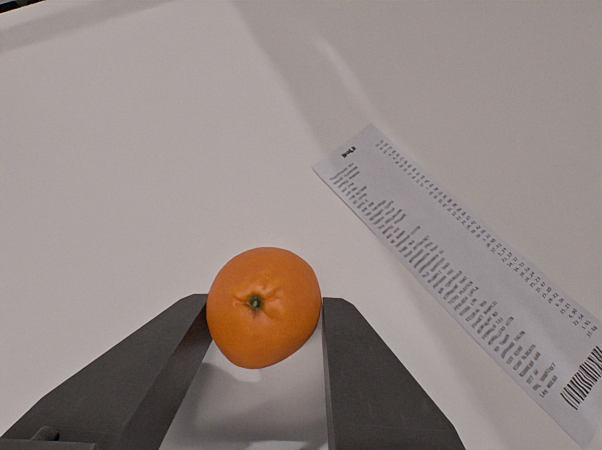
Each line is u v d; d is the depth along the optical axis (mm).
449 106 190
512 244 153
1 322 147
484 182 168
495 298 142
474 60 205
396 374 82
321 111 193
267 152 181
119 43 226
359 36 219
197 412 129
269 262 109
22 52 227
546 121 183
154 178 177
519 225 157
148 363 88
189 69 212
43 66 219
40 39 232
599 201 161
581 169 169
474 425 123
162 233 163
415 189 167
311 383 132
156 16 238
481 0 230
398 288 146
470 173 170
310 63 210
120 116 197
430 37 216
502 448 120
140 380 81
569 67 199
